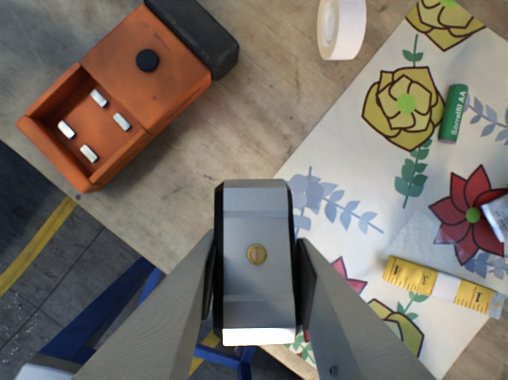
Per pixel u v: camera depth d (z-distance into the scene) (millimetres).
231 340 107
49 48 250
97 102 239
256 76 262
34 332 1116
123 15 254
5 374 1113
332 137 265
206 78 233
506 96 275
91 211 254
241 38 261
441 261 272
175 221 258
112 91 223
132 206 256
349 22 214
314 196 265
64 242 1122
